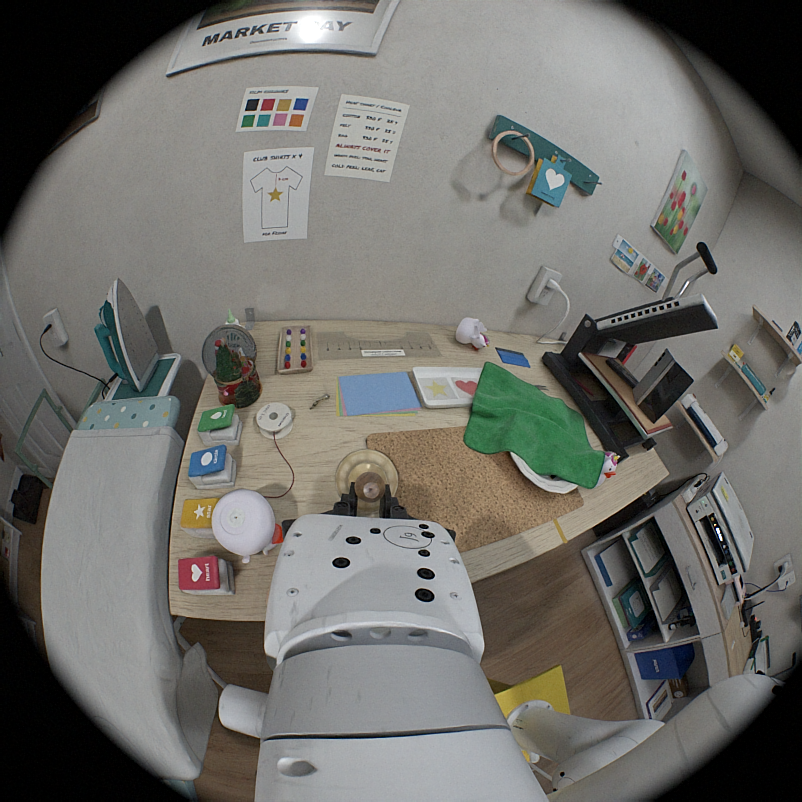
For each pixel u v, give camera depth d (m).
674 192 0.460
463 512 0.392
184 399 0.672
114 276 0.306
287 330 0.565
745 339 0.646
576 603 1.075
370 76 0.231
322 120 0.290
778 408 0.483
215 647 0.581
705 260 0.316
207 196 0.318
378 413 0.488
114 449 0.290
